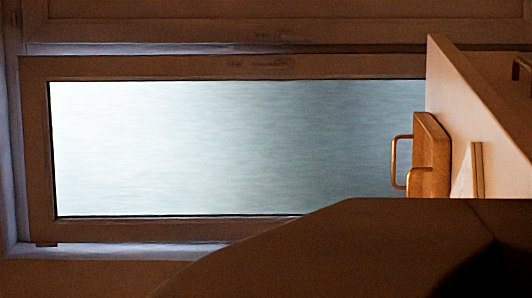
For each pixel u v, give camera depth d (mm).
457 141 1399
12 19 4120
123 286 4184
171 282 90
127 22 4096
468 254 98
